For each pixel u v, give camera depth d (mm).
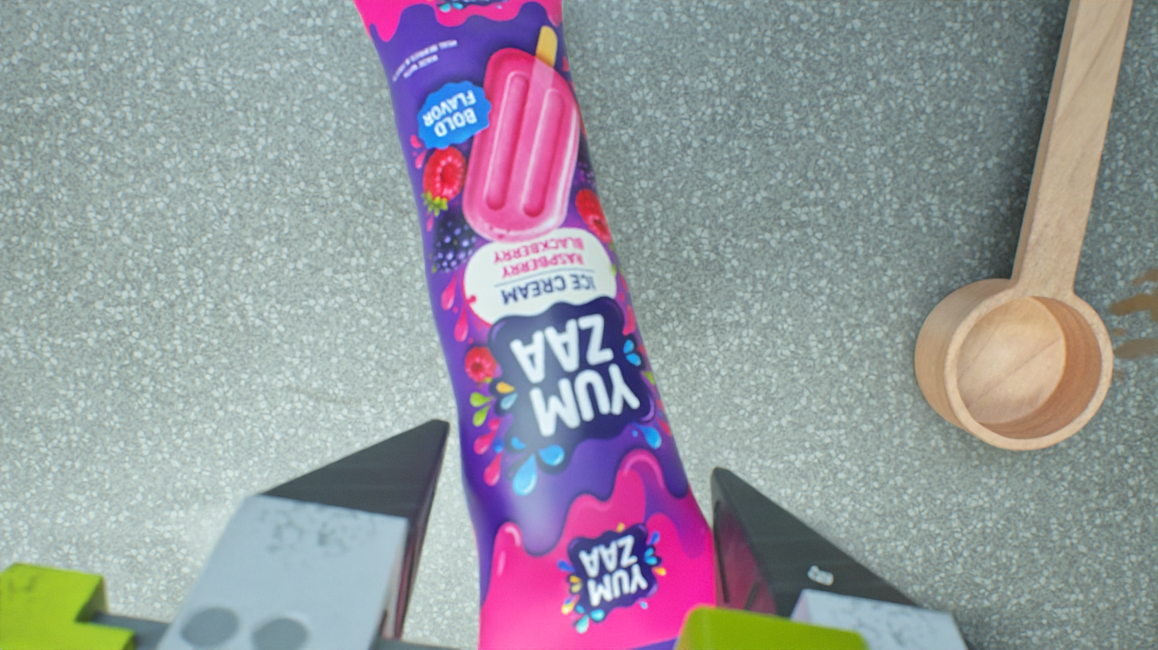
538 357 175
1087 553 294
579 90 270
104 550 289
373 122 270
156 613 292
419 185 197
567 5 266
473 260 183
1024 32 269
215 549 109
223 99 269
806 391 285
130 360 280
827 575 145
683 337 281
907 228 277
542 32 212
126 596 291
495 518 168
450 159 191
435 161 193
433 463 161
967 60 270
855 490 290
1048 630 298
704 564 174
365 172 272
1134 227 278
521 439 170
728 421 286
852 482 289
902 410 286
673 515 175
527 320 177
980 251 279
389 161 272
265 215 274
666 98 270
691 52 269
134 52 266
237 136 270
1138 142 274
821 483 289
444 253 186
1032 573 295
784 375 284
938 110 272
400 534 118
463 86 197
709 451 287
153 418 283
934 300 281
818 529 291
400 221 275
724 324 281
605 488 169
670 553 172
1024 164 275
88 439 284
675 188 274
